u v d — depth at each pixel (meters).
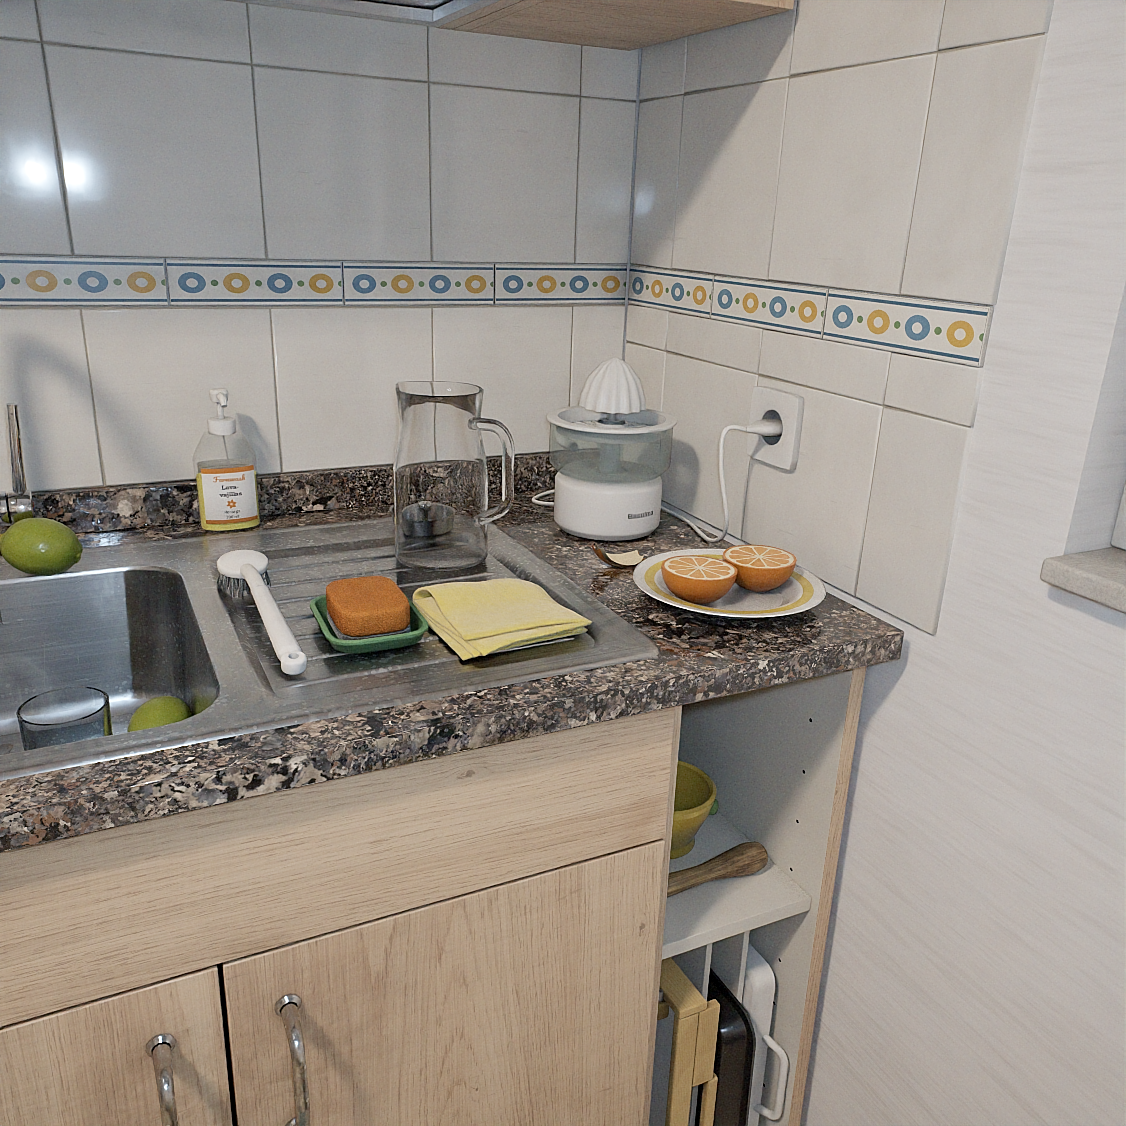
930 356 0.893
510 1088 0.936
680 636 0.915
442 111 1.174
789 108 1.022
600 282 1.334
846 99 0.949
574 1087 0.975
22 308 1.054
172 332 1.122
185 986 0.745
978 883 0.928
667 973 1.105
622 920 0.930
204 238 1.106
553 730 0.796
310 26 1.086
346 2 1.063
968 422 0.865
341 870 0.773
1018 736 0.865
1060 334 0.782
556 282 1.306
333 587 0.912
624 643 0.890
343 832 0.763
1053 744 0.834
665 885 0.970
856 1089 1.132
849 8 0.933
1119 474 0.801
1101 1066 0.835
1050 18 0.760
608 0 0.962
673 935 1.029
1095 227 0.746
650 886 0.932
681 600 0.954
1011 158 0.797
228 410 1.176
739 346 1.145
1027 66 0.776
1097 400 0.761
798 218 1.029
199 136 1.072
